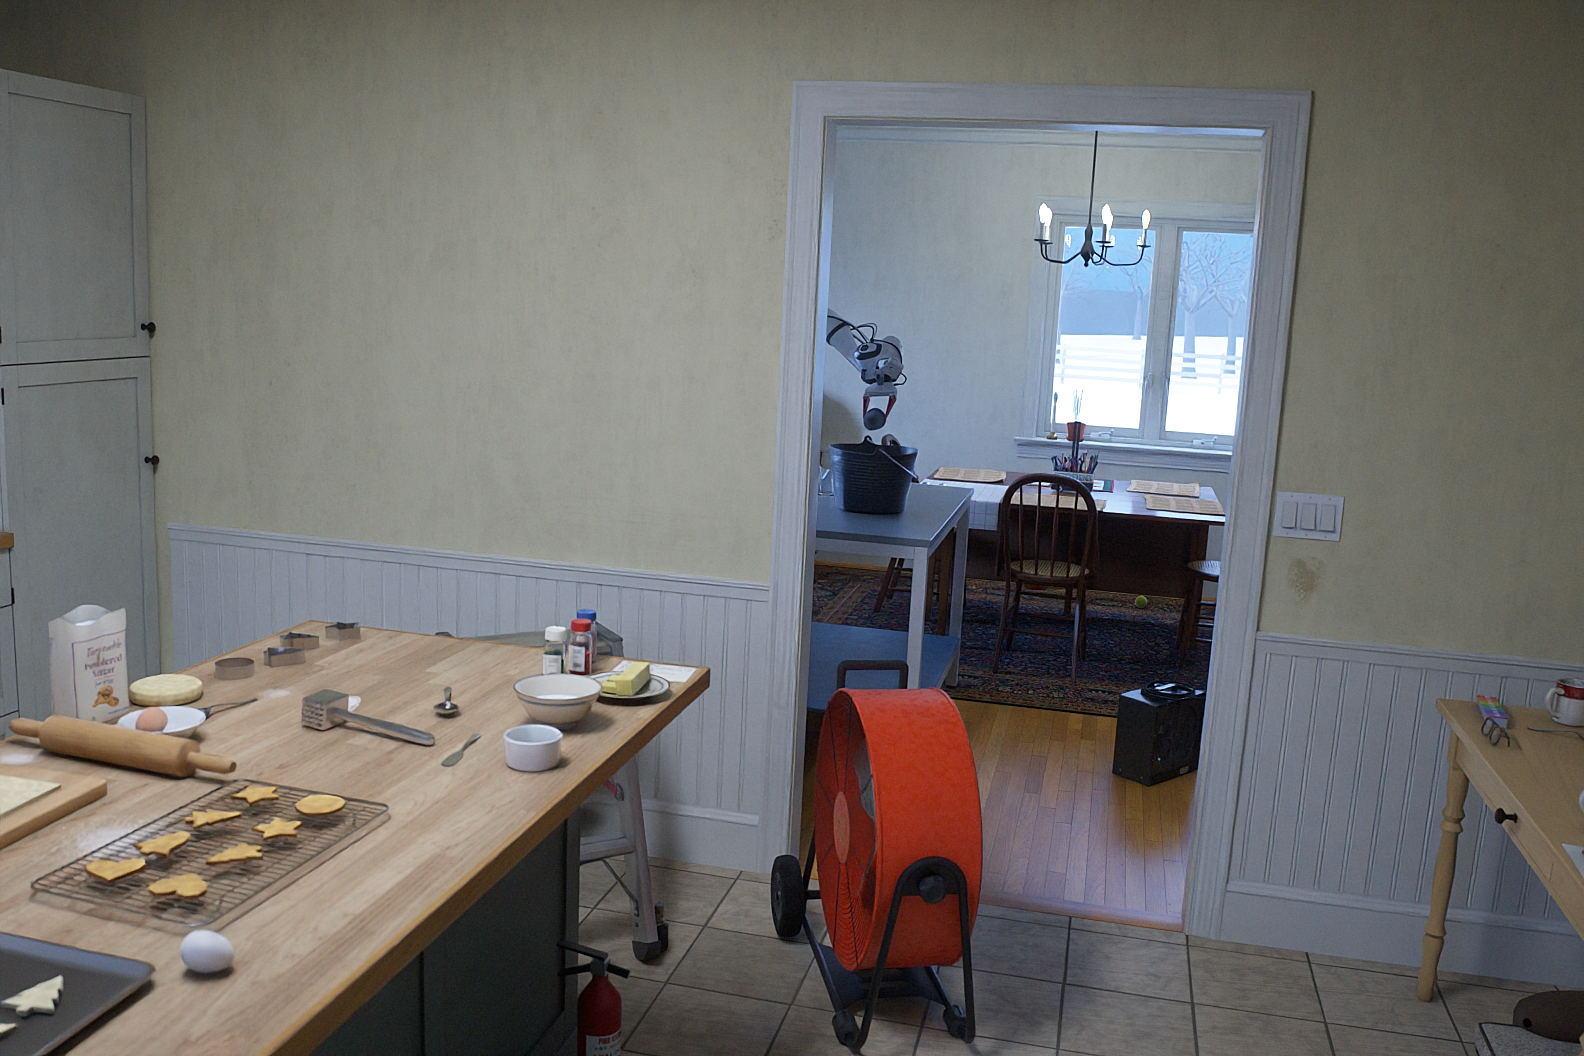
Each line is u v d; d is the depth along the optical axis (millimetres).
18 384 3618
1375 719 3405
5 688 3663
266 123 3912
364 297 3921
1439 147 3165
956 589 5699
